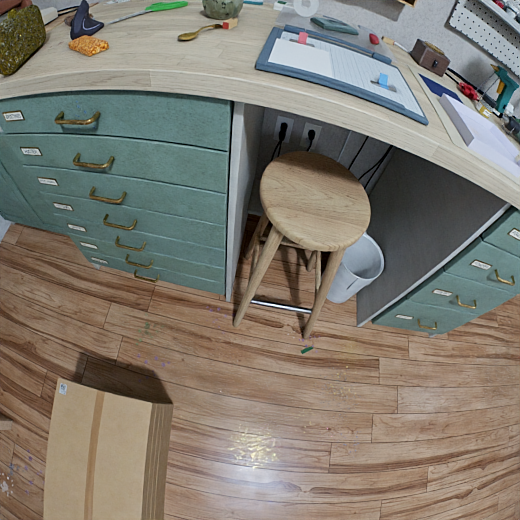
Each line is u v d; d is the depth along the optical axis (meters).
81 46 0.316
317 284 0.889
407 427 0.918
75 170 0.507
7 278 0.920
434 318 0.885
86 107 0.365
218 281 0.877
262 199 0.567
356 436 0.887
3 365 0.750
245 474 0.780
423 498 0.769
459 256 0.570
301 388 0.953
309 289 1.152
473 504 0.739
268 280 1.142
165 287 1.055
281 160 0.625
